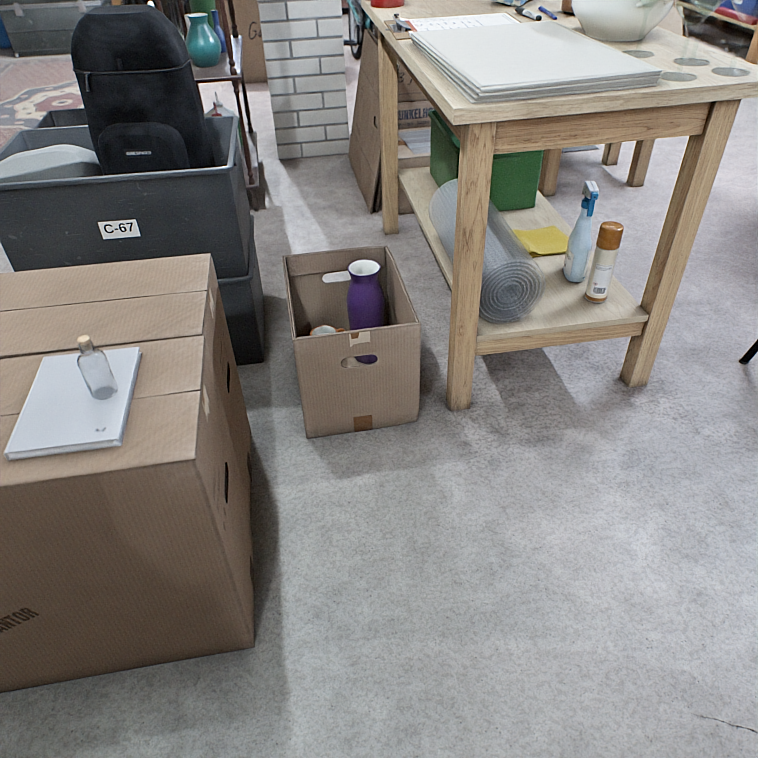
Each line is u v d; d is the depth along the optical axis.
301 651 1.187
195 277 1.234
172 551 0.973
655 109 1.253
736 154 2.986
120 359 1.010
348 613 1.244
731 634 1.188
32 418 0.908
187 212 1.543
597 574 1.293
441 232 1.804
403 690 1.126
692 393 1.708
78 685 1.154
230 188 1.521
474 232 1.350
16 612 1.005
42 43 4.928
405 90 2.647
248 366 1.861
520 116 1.156
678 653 1.163
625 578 1.284
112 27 1.415
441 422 1.652
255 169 2.730
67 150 1.532
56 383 0.968
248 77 4.196
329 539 1.380
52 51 4.972
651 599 1.247
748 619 1.210
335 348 1.449
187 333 1.085
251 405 1.728
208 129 1.785
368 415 1.601
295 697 1.123
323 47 2.843
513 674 1.142
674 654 1.162
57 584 0.977
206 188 1.511
